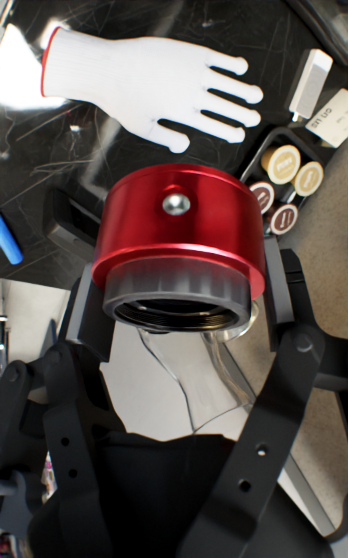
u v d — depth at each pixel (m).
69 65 0.191
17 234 0.300
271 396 0.067
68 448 0.067
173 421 0.617
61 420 0.072
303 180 0.361
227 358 0.522
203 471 0.062
